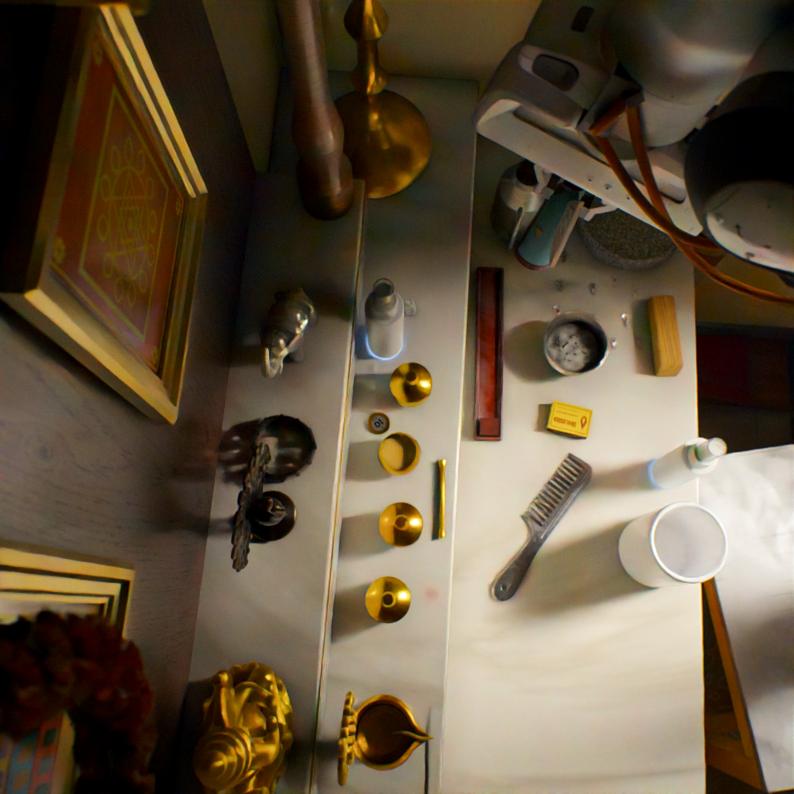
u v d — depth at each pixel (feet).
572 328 3.426
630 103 1.584
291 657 2.452
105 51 1.381
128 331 1.594
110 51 1.402
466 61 3.298
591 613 3.184
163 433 2.005
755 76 1.306
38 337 1.302
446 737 3.067
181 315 1.878
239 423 2.638
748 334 5.897
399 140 3.188
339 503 2.745
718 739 4.076
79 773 1.481
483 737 3.067
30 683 0.849
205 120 2.180
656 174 1.872
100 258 1.425
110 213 1.456
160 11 1.765
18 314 1.231
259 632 2.470
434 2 2.994
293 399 2.659
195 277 1.920
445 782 3.027
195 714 2.410
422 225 3.216
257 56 2.980
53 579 1.278
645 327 3.489
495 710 3.092
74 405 1.460
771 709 3.539
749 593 3.665
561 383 3.425
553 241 2.287
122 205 1.512
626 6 1.533
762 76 1.289
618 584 3.212
